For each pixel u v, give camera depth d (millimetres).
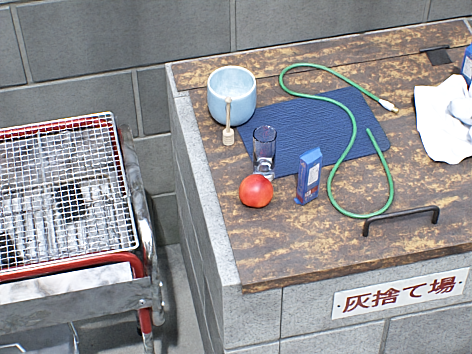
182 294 2240
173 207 2227
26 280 1445
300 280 1551
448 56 1872
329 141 1722
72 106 1923
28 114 1913
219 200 1638
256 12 1848
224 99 1679
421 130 1741
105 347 2148
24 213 1660
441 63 1859
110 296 1490
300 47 1896
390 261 1568
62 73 1854
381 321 1726
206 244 1670
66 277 1454
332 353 1770
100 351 2141
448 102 1780
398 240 1581
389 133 1740
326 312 1659
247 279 1531
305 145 1716
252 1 1826
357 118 1760
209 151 1713
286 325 1661
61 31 1779
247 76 1732
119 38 1821
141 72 1897
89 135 1655
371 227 1599
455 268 1646
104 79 1889
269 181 1615
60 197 1618
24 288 1445
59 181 1546
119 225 1645
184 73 1848
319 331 1709
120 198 1649
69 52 1820
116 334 2170
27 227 1639
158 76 1915
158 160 2097
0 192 1663
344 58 1874
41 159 1580
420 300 1693
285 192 1650
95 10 1760
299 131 1739
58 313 1494
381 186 1658
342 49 1891
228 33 1872
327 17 1898
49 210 1507
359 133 1735
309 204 1632
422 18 1957
